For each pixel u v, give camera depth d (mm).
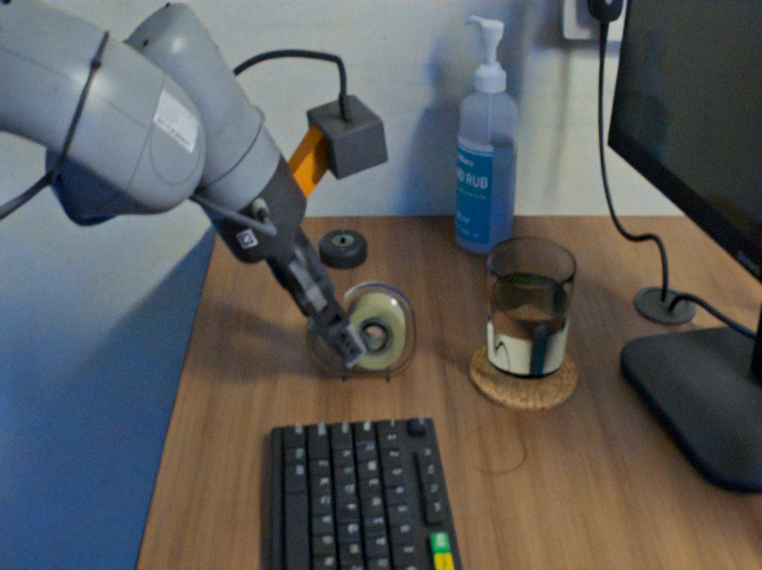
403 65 1054
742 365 840
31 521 1302
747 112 738
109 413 1229
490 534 692
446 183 1113
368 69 1055
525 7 1031
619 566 663
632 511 710
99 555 1330
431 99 1071
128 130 572
